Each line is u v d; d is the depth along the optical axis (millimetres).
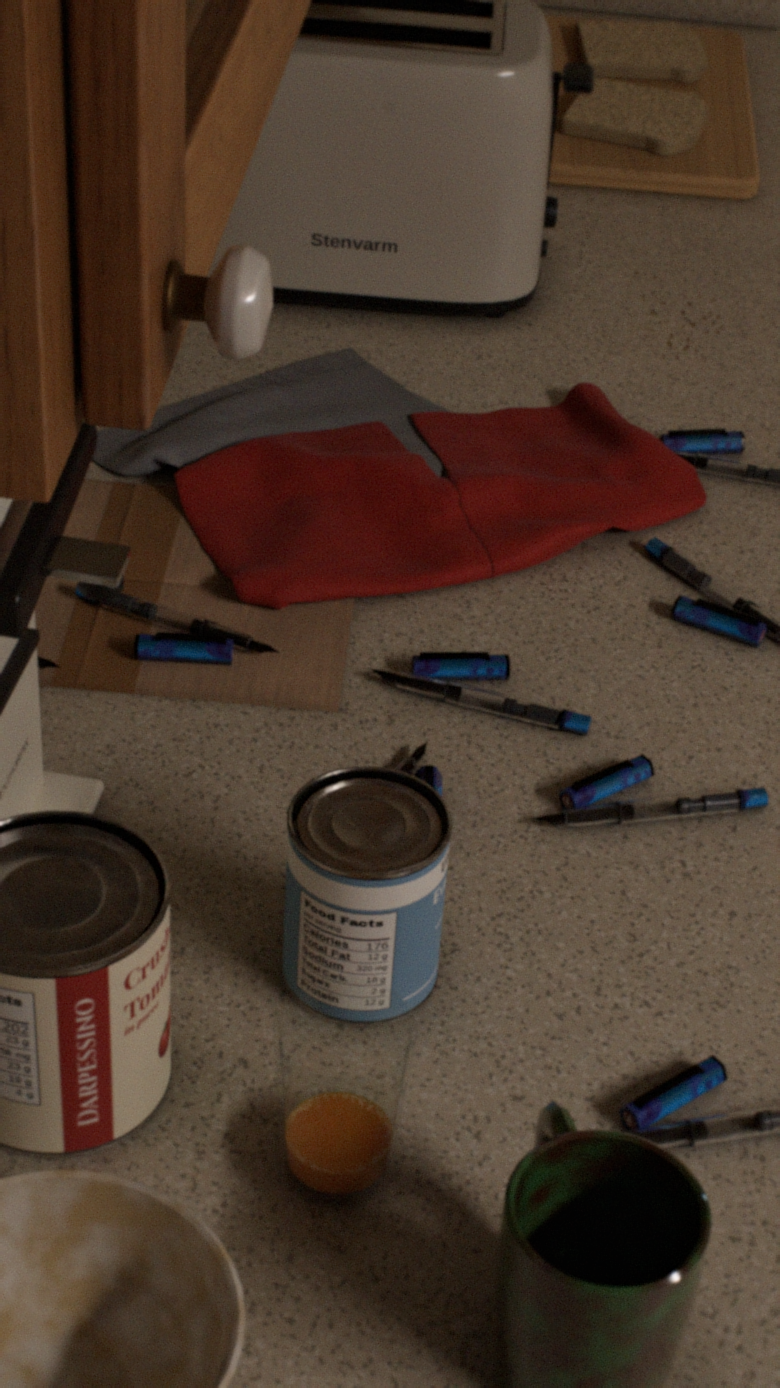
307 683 1296
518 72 1544
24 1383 920
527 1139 1044
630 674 1326
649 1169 925
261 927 1144
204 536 1401
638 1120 1042
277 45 788
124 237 584
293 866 1059
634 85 1924
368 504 1430
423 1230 1000
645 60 1968
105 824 1026
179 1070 1066
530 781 1245
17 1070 986
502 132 1560
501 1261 902
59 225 575
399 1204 1010
